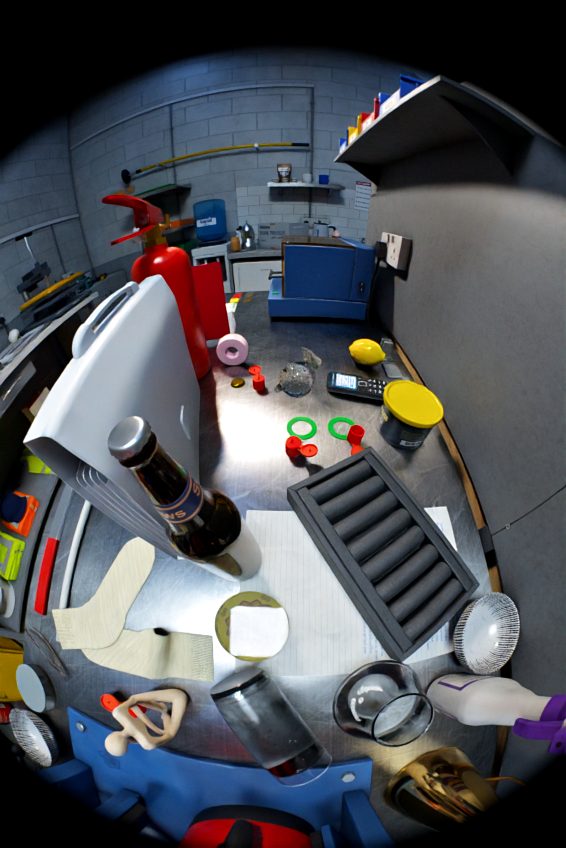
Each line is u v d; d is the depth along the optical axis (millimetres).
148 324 211
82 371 116
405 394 364
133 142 621
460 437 353
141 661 187
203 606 244
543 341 160
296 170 1150
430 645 205
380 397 441
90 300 1138
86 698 134
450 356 361
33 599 201
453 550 246
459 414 353
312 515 283
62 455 114
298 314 664
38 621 182
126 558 269
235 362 516
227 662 204
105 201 139
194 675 189
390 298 573
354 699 142
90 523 295
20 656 443
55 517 285
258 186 1275
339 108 559
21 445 1183
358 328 650
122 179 870
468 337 302
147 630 215
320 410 435
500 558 236
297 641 222
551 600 131
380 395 438
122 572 256
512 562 212
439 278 338
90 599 226
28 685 94
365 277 558
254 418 423
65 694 125
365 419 423
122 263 1682
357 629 228
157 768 86
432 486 341
